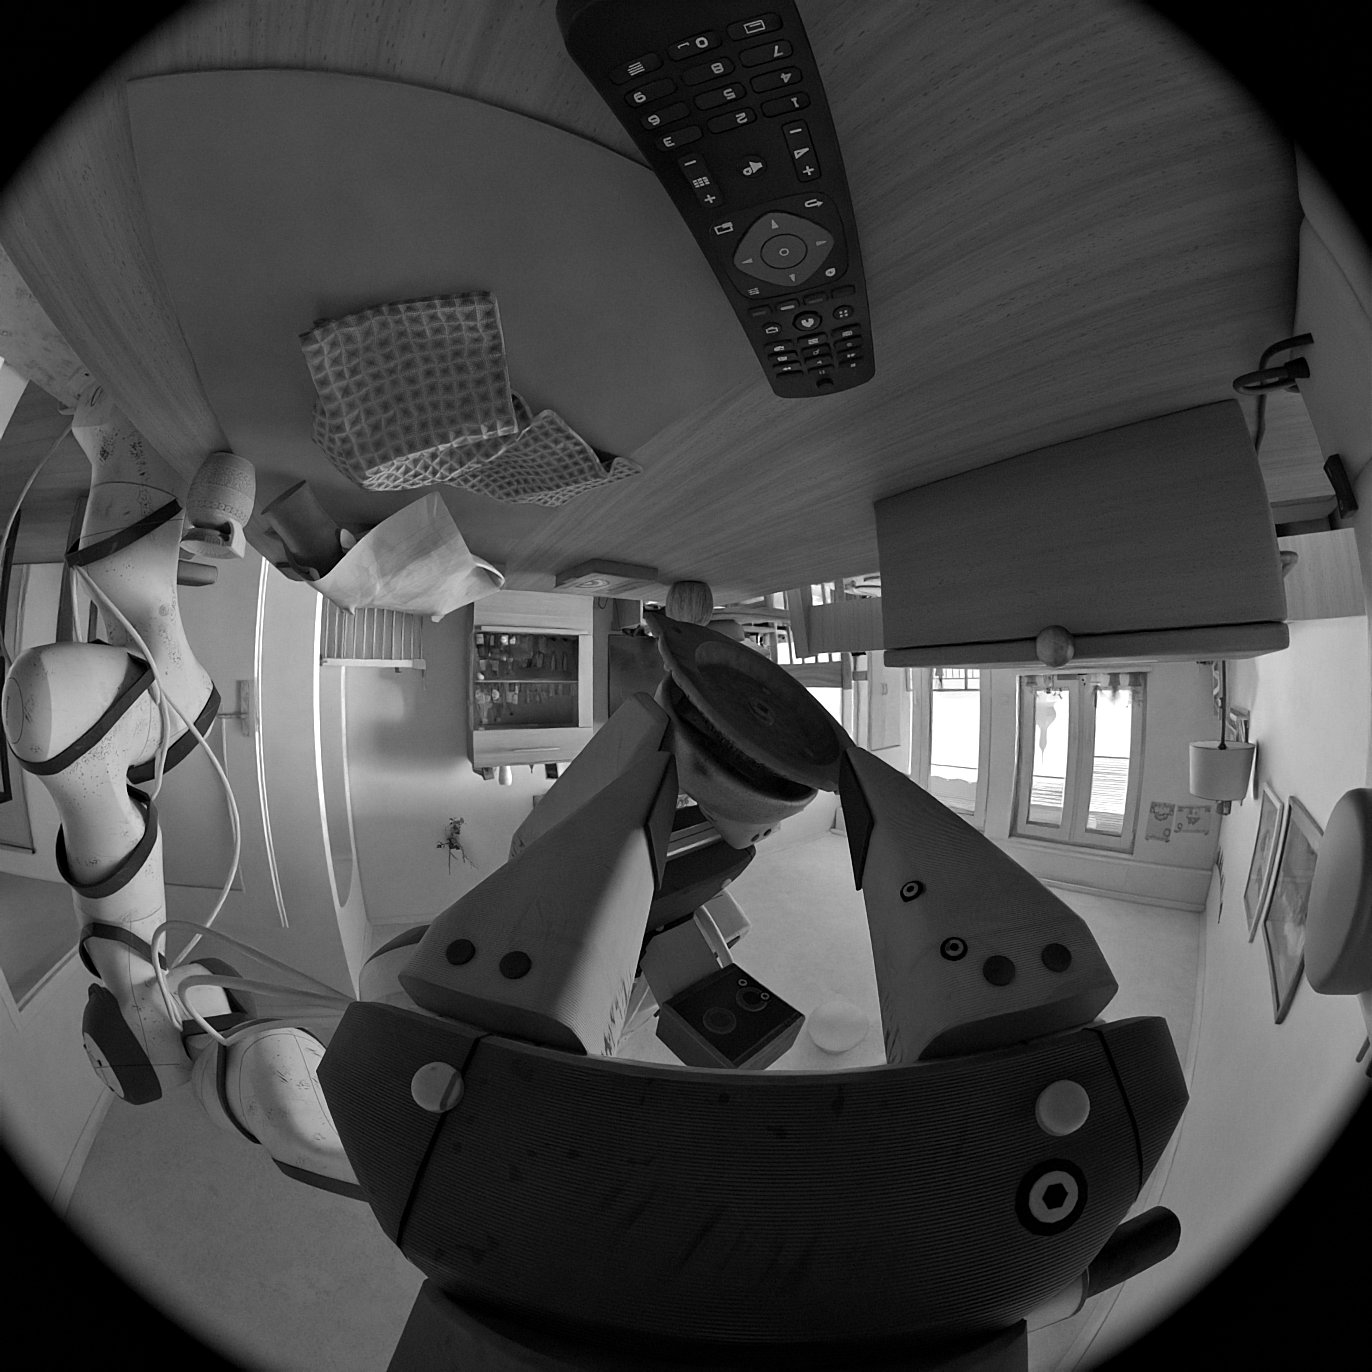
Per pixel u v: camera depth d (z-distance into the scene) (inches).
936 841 2.68
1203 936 53.41
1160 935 63.18
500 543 19.69
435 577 15.81
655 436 11.04
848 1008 65.88
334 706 96.79
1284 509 13.88
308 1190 23.61
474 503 14.68
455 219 4.06
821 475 13.03
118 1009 5.93
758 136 2.66
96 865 7.23
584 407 9.45
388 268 4.62
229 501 8.43
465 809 117.94
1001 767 132.93
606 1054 2.20
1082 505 8.51
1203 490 5.57
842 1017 63.62
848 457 11.71
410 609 17.44
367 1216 23.58
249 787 56.80
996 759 134.83
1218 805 54.57
